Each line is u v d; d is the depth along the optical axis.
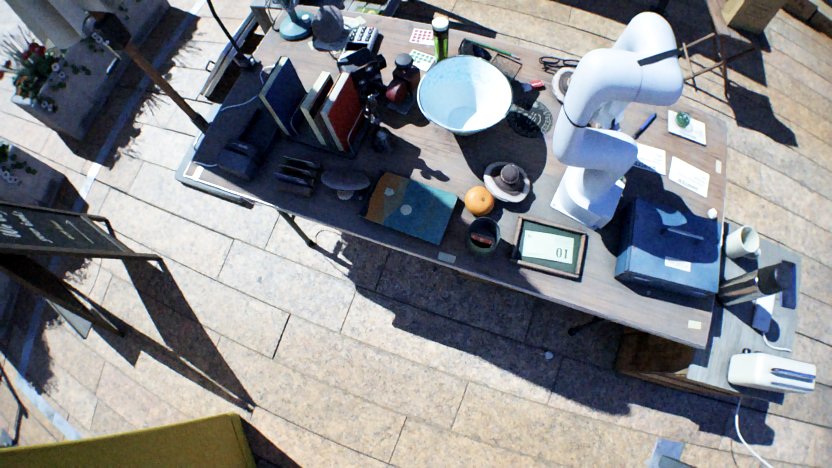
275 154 1.064
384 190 0.979
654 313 0.864
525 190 0.949
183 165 1.886
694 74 1.768
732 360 0.882
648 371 1.193
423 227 0.945
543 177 0.980
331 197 1.013
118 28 1.021
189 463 1.122
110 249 1.561
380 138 0.980
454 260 0.943
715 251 0.801
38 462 0.586
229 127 1.107
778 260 0.968
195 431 1.241
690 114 0.997
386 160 1.028
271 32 1.201
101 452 0.792
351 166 1.032
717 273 0.787
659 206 0.843
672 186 0.944
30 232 1.208
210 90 1.951
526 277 0.918
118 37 1.037
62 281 1.722
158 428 1.070
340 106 0.892
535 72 1.068
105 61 2.052
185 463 1.103
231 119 1.114
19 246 1.044
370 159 1.033
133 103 2.138
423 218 0.951
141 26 2.211
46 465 0.603
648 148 0.976
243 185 1.047
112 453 0.828
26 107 1.743
